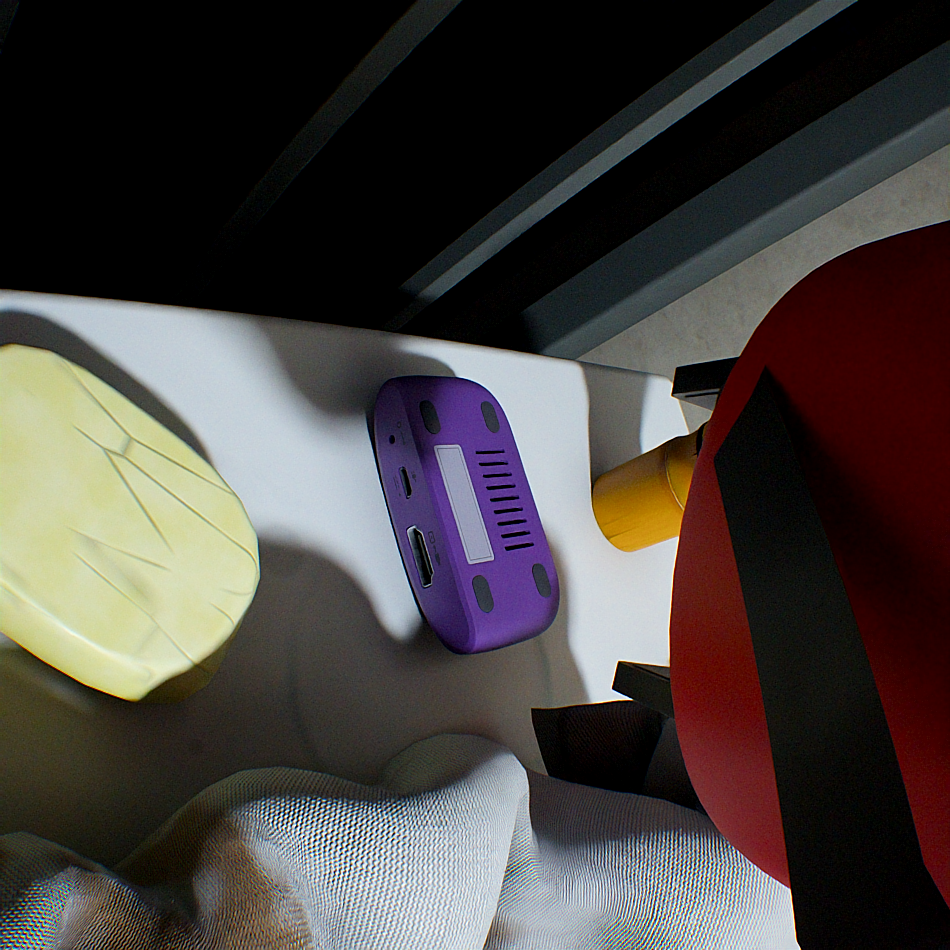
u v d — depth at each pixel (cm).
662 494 23.8
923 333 5.5
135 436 13.6
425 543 19.1
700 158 41.0
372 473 20.3
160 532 13.4
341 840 9.9
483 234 32.8
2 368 12.2
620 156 28.6
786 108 37.0
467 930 10.4
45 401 12.6
